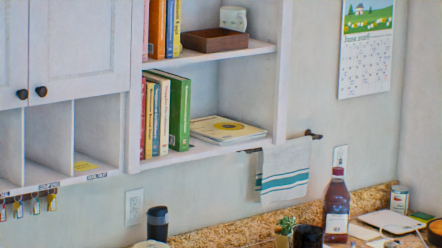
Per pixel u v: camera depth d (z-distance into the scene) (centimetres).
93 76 351.8
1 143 352.4
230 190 441.1
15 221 384.6
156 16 370.0
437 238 453.7
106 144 370.6
